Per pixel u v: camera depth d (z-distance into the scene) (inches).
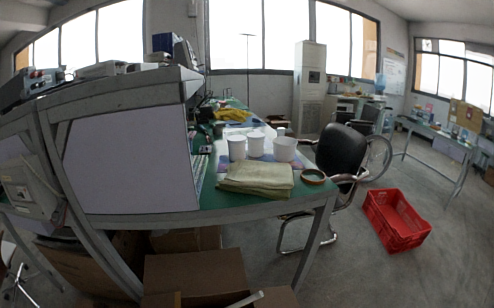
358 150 34.06
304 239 47.46
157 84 11.76
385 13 104.01
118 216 15.26
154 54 37.44
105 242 17.07
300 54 100.56
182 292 22.40
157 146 13.57
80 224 15.41
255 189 18.62
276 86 117.06
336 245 43.84
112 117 11.84
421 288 22.20
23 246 14.68
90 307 19.64
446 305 12.33
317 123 120.41
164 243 29.33
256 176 20.89
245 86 113.34
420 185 63.71
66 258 19.46
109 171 13.43
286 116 127.10
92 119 11.45
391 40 115.80
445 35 70.77
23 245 14.80
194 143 33.82
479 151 60.29
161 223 16.56
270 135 37.46
